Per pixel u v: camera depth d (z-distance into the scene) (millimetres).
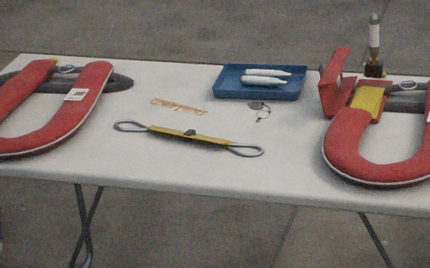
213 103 2729
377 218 3513
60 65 3034
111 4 5585
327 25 5076
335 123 2492
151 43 5055
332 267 3283
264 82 2773
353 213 3552
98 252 3465
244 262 3344
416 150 2420
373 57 2683
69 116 2633
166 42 5051
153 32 5180
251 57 4806
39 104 2809
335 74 2581
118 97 2809
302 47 4861
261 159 2441
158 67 2966
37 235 3590
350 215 3542
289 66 2836
